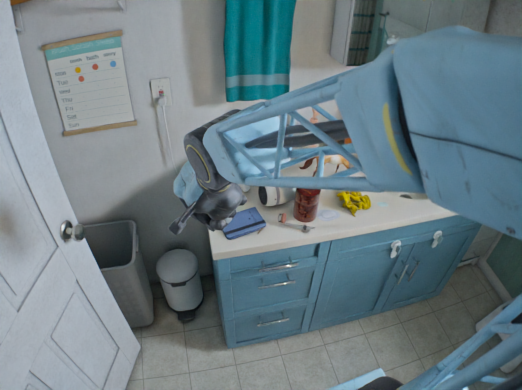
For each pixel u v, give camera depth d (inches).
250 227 43.58
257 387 58.62
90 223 60.29
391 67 5.91
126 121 49.47
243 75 45.92
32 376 31.25
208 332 66.94
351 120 7.09
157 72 46.20
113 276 53.85
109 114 47.97
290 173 53.07
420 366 61.18
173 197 61.33
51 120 45.95
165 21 41.82
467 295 73.89
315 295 54.79
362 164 7.56
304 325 61.07
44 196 33.11
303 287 52.85
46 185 33.27
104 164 53.38
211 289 74.95
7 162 27.21
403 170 6.48
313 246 46.63
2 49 23.24
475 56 4.28
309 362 62.63
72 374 39.22
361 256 50.74
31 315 31.48
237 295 49.95
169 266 63.53
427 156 5.64
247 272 46.33
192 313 68.23
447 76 4.72
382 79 5.94
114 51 42.28
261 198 46.40
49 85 42.53
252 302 52.16
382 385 16.85
